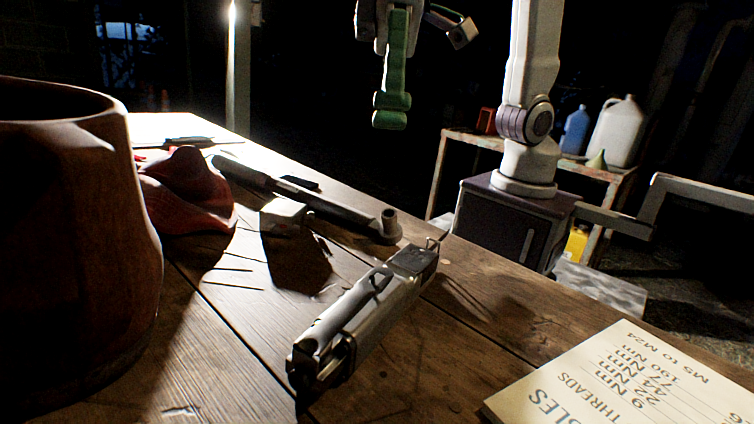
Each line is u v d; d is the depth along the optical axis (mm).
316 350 237
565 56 9848
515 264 479
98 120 195
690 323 2003
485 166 4885
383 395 262
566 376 292
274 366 272
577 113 1734
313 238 468
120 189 170
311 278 385
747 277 2689
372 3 385
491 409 253
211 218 435
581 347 328
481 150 2176
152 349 270
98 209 164
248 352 280
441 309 369
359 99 6865
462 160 4965
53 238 186
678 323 1986
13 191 170
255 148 832
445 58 7299
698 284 2467
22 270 181
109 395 232
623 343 341
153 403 232
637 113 1547
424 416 251
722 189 555
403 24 345
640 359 324
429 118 6529
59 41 3031
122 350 235
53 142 156
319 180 685
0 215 170
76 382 216
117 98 5657
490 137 1944
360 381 270
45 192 178
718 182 3784
